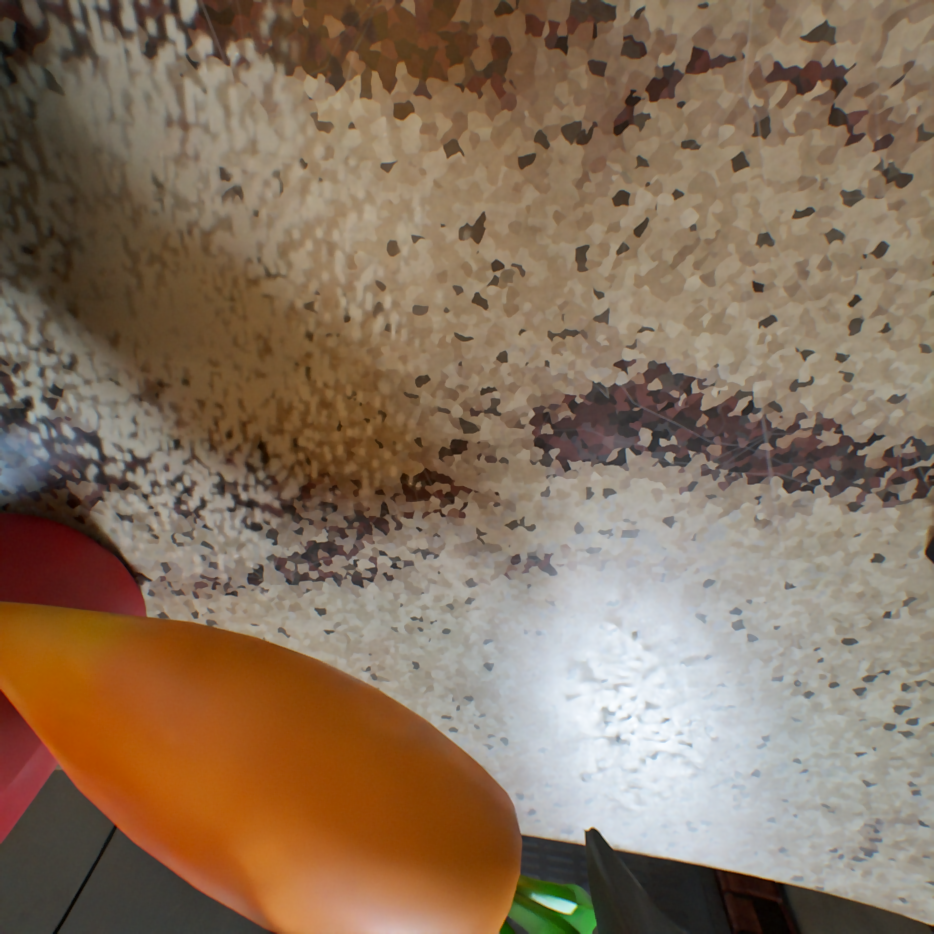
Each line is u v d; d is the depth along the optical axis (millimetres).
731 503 150
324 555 167
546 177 120
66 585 154
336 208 125
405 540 163
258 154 122
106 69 117
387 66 113
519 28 109
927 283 124
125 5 112
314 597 174
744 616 166
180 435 152
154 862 1176
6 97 121
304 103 117
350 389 143
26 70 119
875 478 145
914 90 111
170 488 160
